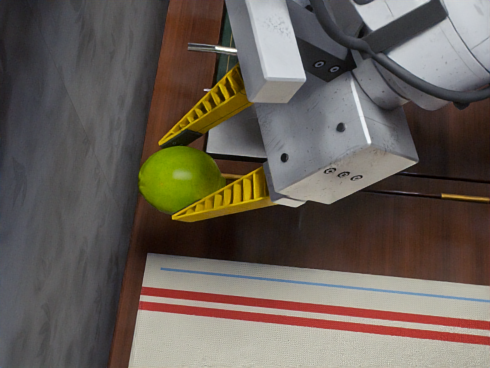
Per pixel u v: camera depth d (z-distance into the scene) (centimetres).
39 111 81.7
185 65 84.8
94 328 116.4
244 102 55.9
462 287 73.6
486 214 76.8
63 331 99.2
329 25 38.6
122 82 120.0
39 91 81.2
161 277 74.6
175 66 84.8
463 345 71.3
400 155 46.6
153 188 57.6
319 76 45.5
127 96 124.5
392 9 41.9
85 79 98.6
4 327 77.1
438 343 71.4
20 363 83.1
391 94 45.8
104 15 105.2
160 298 73.7
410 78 42.3
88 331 112.7
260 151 80.0
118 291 131.7
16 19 72.7
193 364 71.0
